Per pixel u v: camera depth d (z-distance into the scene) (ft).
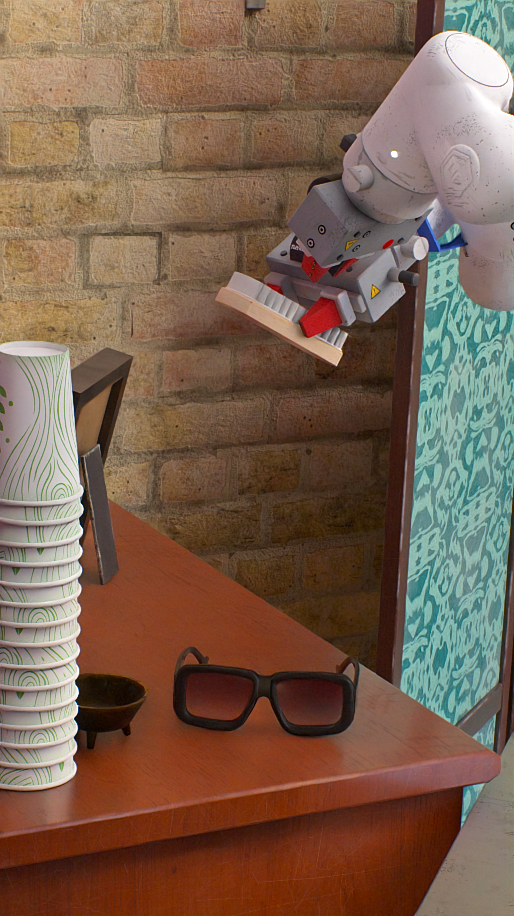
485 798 5.960
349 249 5.621
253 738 5.961
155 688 6.283
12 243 9.158
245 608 6.981
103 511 7.182
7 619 5.458
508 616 10.265
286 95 9.576
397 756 5.885
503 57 9.079
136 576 7.239
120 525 7.774
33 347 5.486
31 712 5.521
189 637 6.702
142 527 7.763
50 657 5.500
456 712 9.821
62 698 5.556
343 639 10.420
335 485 10.187
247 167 9.572
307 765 5.800
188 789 5.619
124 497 9.686
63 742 5.581
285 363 9.895
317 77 9.616
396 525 8.725
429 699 9.439
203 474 9.842
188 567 7.354
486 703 10.146
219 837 5.698
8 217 9.111
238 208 9.588
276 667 6.488
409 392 8.580
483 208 5.172
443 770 5.896
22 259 9.196
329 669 6.491
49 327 9.324
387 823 5.938
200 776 5.701
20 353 5.418
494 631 10.175
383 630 8.850
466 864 5.564
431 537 9.144
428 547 9.127
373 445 10.225
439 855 6.048
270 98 9.529
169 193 9.419
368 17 9.650
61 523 5.414
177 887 5.677
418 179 5.451
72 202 9.225
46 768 5.578
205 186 9.489
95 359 7.155
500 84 5.316
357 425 10.148
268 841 5.772
